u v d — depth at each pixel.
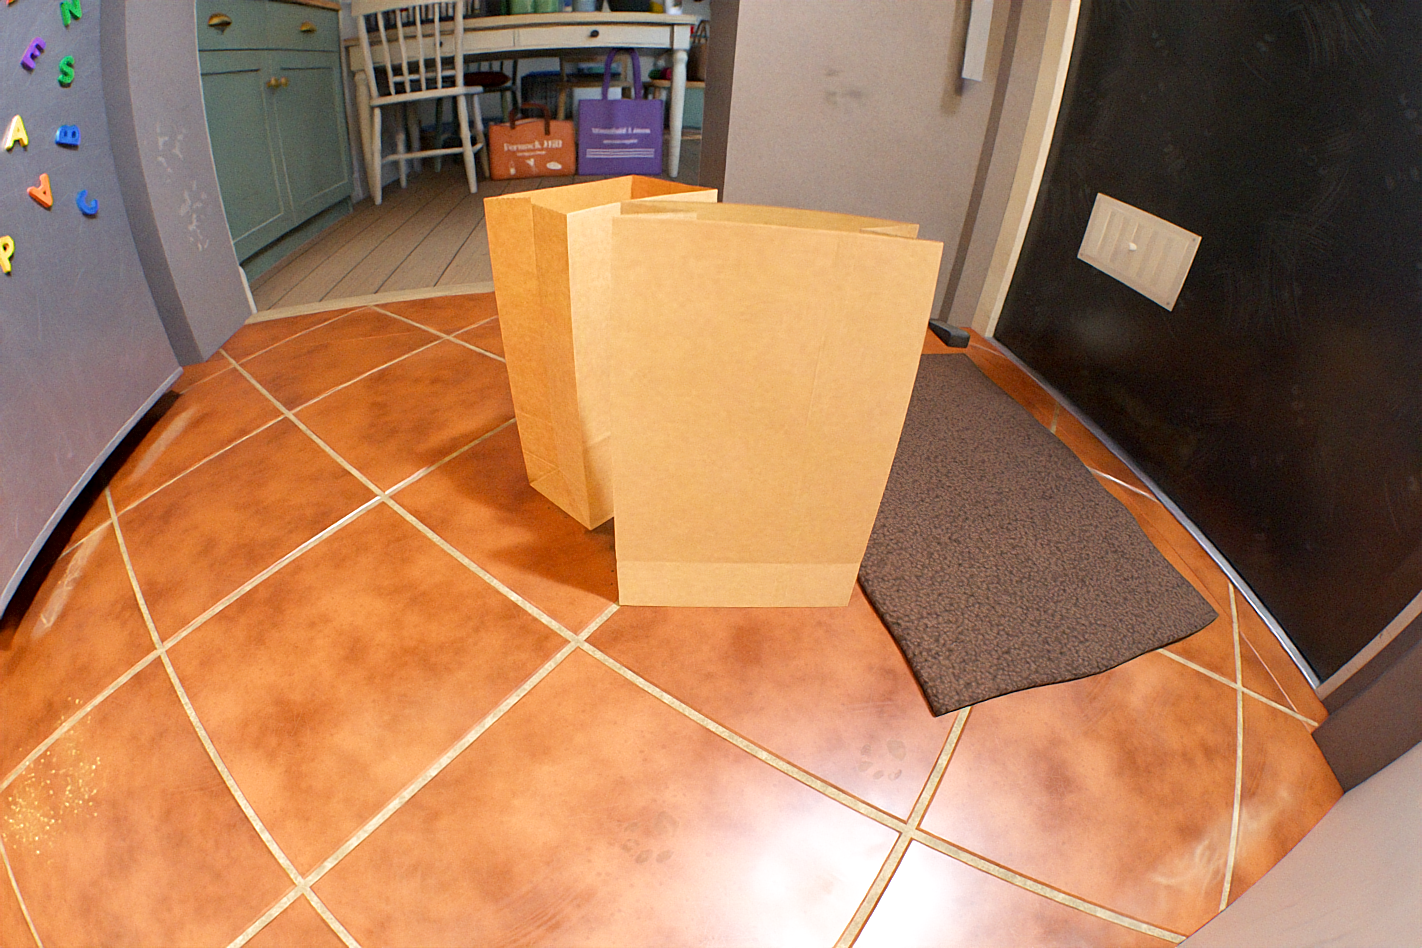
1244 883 0.260
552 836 0.324
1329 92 0.274
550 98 3.359
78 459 0.450
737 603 0.490
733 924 0.286
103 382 0.495
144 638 0.380
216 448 0.615
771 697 0.424
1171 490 0.651
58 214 0.352
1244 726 0.381
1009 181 0.847
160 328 0.613
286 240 1.314
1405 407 0.302
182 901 0.218
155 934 0.188
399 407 0.707
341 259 1.258
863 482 0.416
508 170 2.099
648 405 0.369
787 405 0.371
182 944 0.192
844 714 0.414
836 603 0.496
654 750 0.383
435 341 0.868
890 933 0.280
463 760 0.359
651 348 0.343
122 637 0.374
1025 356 0.938
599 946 0.268
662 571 0.466
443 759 0.359
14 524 0.333
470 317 0.943
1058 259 0.810
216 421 0.664
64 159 0.330
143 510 0.509
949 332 0.956
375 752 0.352
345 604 0.454
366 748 0.353
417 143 2.419
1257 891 0.234
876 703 0.422
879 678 0.441
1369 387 0.345
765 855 0.325
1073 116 0.684
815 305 0.326
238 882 0.246
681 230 0.296
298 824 0.295
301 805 0.306
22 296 0.324
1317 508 0.426
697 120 3.769
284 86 1.042
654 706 0.412
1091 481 0.661
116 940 0.166
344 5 1.384
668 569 0.465
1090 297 0.758
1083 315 0.781
